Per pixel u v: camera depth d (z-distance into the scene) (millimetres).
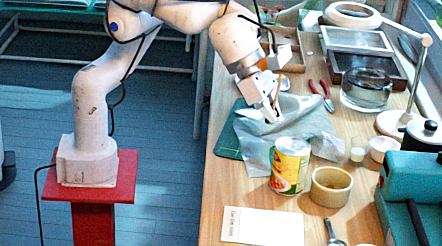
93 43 3739
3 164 2491
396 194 1245
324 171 1360
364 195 1361
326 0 2289
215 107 1650
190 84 3369
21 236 2233
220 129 1557
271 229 1238
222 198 1317
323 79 1846
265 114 1210
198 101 2801
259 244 1196
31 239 2225
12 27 3873
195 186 2587
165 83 3358
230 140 1510
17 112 2984
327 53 1942
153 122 3001
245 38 1175
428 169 1222
